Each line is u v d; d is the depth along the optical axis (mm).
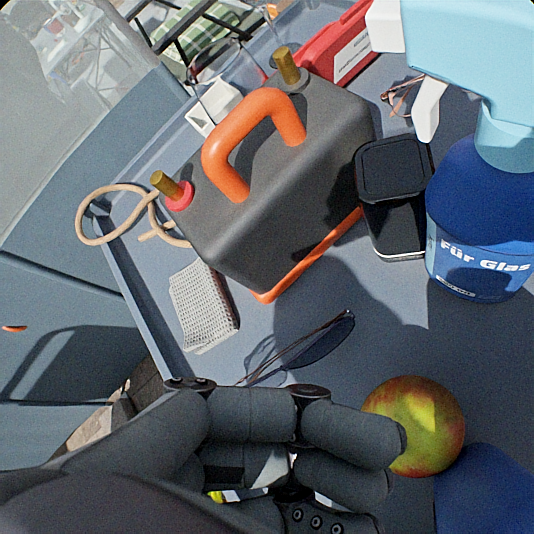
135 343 1264
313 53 290
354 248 331
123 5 3429
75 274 879
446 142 325
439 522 144
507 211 139
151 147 515
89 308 996
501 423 231
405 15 88
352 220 321
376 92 384
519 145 104
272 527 83
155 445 54
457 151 142
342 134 235
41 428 1266
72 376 1166
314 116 240
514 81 87
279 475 88
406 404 210
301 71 256
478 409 242
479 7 74
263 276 299
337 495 76
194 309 373
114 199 536
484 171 132
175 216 272
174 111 745
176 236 447
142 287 443
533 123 97
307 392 89
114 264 451
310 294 335
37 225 730
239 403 84
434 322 278
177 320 399
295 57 440
